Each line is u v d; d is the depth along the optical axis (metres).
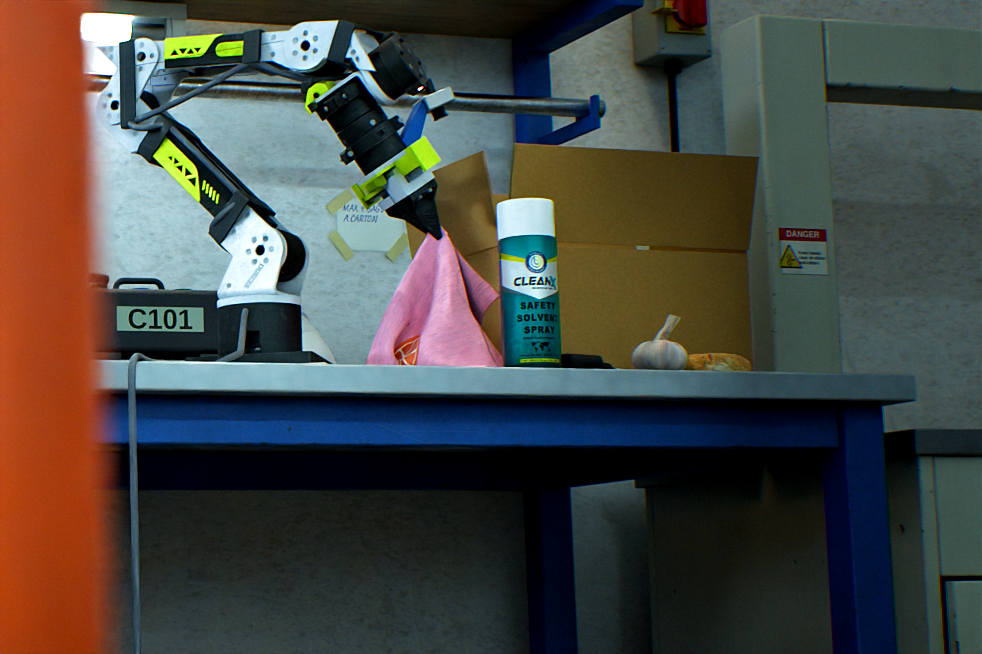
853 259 3.447
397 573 3.179
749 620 2.936
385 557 3.177
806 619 2.818
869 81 2.963
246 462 3.056
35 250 0.324
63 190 0.328
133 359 2.221
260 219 2.530
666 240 2.624
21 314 0.322
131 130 2.629
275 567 3.130
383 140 2.491
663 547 3.138
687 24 3.314
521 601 3.226
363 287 3.217
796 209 2.909
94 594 0.325
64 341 0.325
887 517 2.497
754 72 2.929
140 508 3.086
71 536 0.322
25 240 0.323
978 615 2.592
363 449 3.056
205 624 3.092
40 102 0.327
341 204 3.220
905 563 2.636
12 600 0.317
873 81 2.965
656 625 3.152
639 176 2.601
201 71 2.647
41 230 0.325
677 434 2.448
